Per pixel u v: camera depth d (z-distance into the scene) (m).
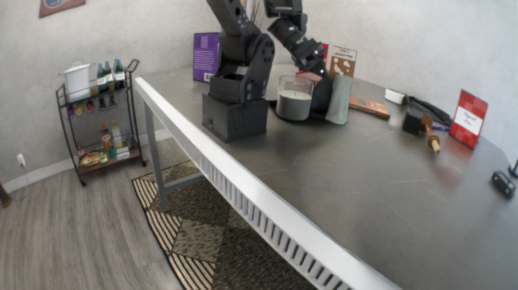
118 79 1.352
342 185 0.287
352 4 1.301
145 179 1.620
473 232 0.181
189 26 1.859
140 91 0.771
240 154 0.339
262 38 0.337
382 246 0.191
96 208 1.252
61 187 1.334
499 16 0.363
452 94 0.946
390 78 1.307
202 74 0.749
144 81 0.802
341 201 0.257
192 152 0.385
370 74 1.427
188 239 1.183
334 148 0.382
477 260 0.135
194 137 0.384
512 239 0.129
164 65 1.900
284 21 0.430
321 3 1.505
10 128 0.918
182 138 0.415
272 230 0.244
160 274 0.946
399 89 1.277
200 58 0.726
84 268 0.815
